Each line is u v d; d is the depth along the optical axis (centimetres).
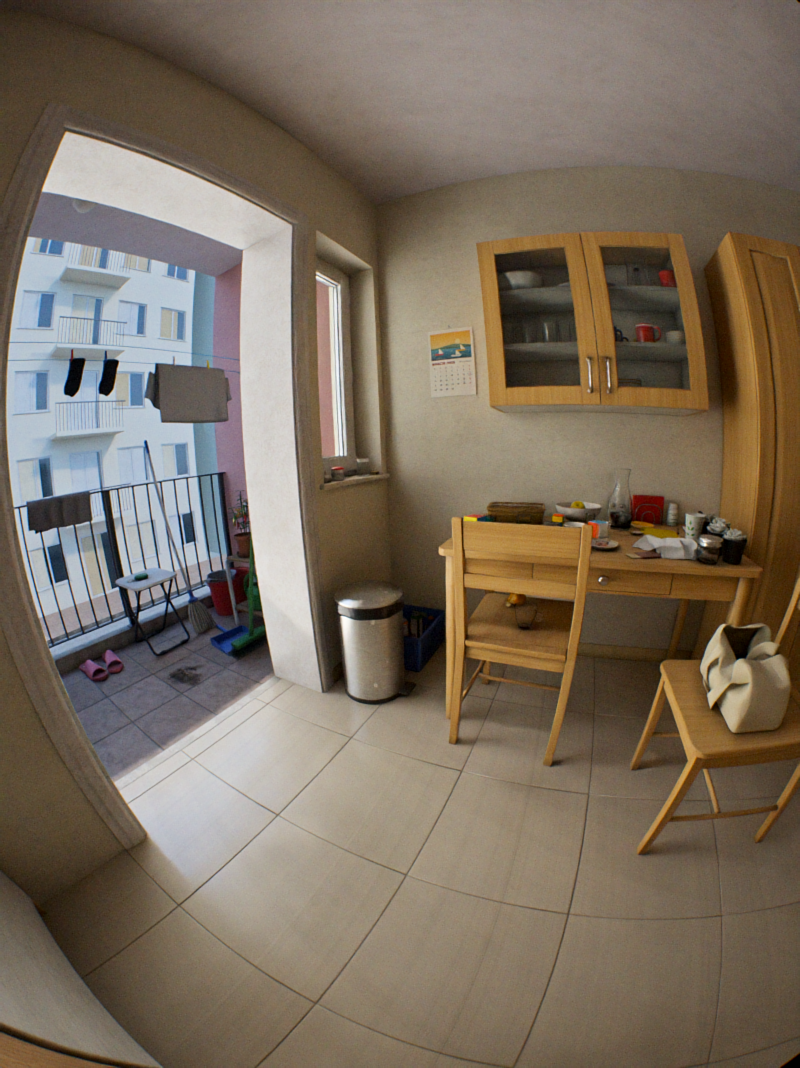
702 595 89.6
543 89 69.6
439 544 202.4
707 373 121.2
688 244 106.3
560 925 49.5
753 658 64.9
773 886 29.3
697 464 133.1
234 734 131.3
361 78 72.3
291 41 48.1
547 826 83.0
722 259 85.4
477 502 187.9
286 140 102.6
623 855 64.9
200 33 33.4
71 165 46.4
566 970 36.2
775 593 93.5
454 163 131.2
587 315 117.4
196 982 32.7
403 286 179.0
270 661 190.3
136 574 199.7
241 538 218.8
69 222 112.3
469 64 62.6
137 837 71.4
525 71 61.5
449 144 115.9
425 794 103.0
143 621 211.5
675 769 89.5
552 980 34.5
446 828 88.4
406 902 63.9
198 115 64.4
